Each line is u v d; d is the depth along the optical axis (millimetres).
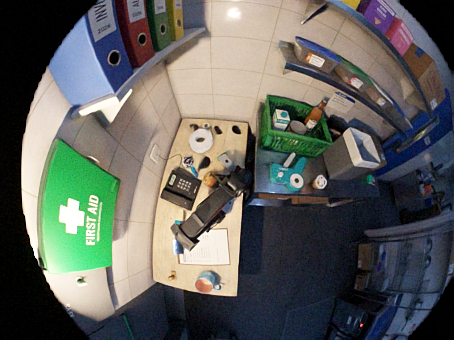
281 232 1464
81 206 131
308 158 791
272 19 306
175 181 715
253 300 1111
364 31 189
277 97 716
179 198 668
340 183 766
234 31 378
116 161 356
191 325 825
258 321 980
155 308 547
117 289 217
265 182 695
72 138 123
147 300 501
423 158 857
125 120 365
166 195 645
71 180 103
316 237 1485
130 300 258
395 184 1877
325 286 1225
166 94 637
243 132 972
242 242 1371
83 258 91
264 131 737
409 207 2046
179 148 857
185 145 871
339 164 655
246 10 268
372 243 1165
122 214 393
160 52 188
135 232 474
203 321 892
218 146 902
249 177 511
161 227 659
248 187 1400
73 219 96
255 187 678
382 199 1892
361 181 808
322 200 1435
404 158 860
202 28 315
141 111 458
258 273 1256
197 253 642
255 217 1492
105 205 225
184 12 233
